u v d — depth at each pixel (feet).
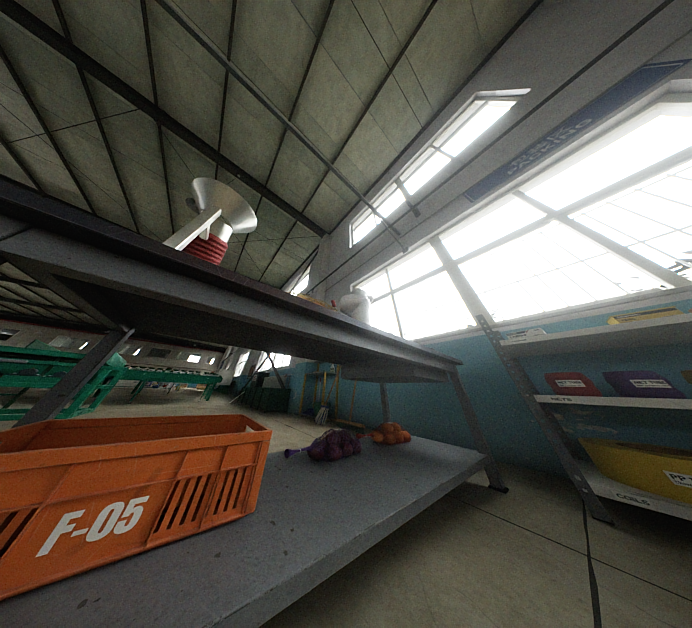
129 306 1.619
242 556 0.872
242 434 1.294
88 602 0.662
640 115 4.454
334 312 1.688
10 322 56.937
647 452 2.016
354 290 3.521
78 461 0.850
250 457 1.281
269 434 1.402
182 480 1.037
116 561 0.818
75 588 0.704
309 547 0.941
